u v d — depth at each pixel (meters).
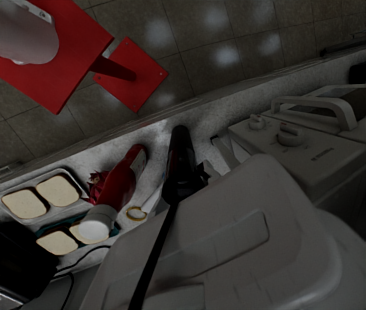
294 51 1.302
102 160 0.306
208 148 0.366
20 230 0.285
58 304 0.300
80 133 1.027
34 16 0.240
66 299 0.298
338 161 0.123
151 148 0.328
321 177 0.116
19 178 0.266
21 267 0.263
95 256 0.377
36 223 0.303
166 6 0.940
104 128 1.068
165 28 0.983
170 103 1.153
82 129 1.023
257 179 0.077
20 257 0.269
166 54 1.040
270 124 0.270
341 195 0.132
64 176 0.280
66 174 0.288
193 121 0.336
